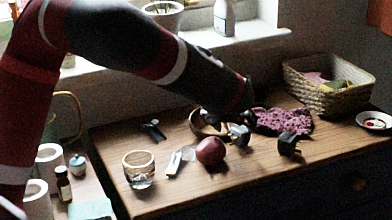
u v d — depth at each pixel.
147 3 1.675
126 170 1.286
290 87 1.714
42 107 0.882
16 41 0.847
